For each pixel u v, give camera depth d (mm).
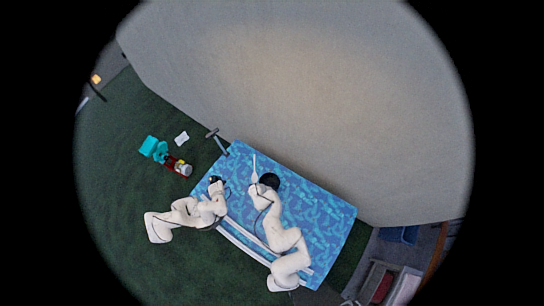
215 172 1203
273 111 931
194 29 600
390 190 768
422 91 269
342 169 975
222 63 786
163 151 1730
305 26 367
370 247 1365
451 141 260
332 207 1024
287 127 988
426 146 381
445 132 270
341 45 359
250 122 1262
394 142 510
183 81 1392
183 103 2204
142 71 2517
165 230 431
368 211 1245
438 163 365
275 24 412
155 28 711
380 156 636
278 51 526
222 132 2080
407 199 693
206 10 444
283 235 456
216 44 655
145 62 1717
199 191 1109
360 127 597
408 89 308
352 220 952
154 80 2341
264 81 741
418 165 473
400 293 489
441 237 815
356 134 648
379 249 1322
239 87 918
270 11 366
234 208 1041
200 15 484
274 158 1635
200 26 562
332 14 279
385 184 764
